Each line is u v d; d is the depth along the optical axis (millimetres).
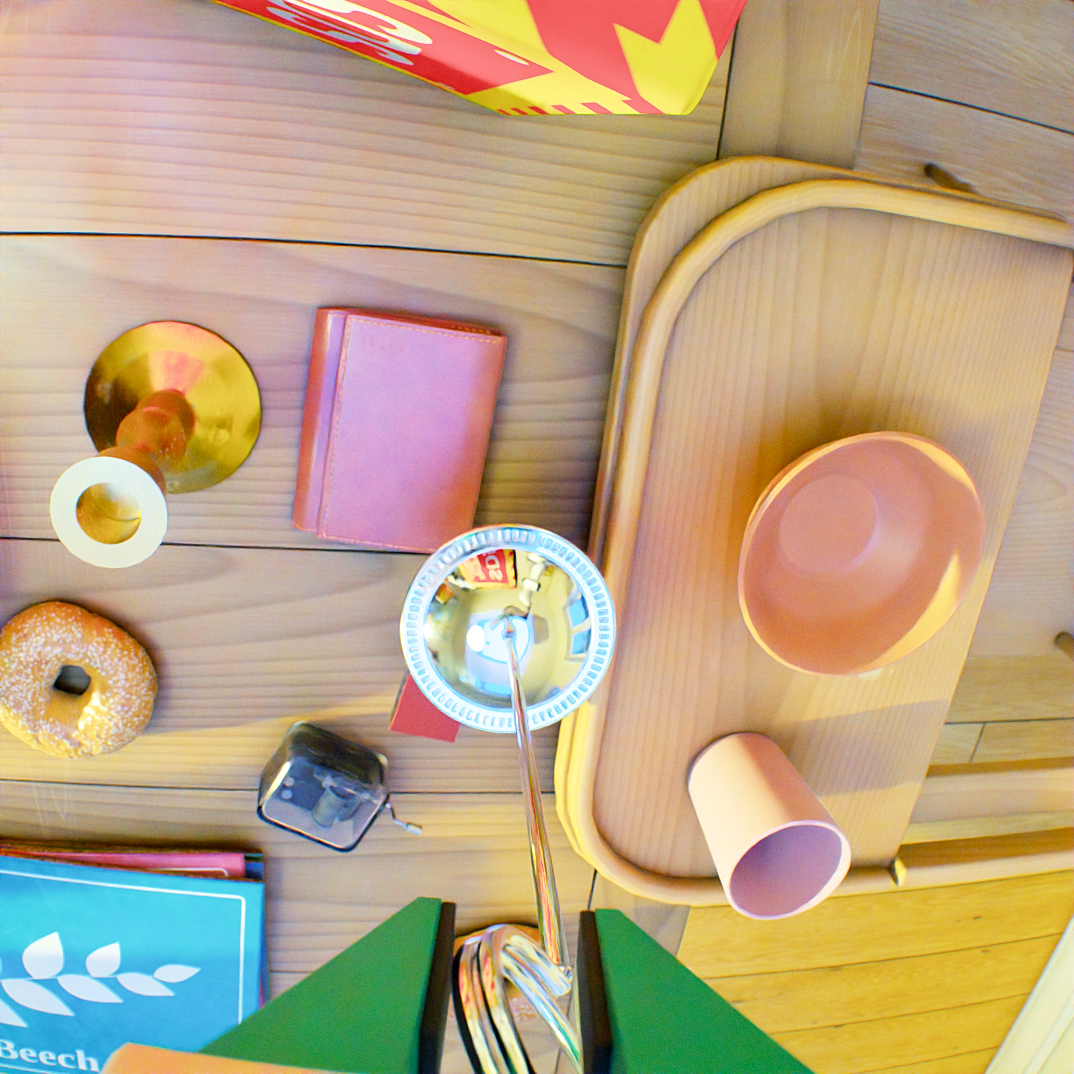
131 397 430
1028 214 442
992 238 445
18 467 447
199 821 545
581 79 197
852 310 450
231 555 483
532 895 605
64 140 391
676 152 436
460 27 190
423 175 424
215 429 444
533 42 177
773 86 429
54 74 378
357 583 500
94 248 413
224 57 389
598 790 541
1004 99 1177
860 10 418
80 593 478
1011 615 802
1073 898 1866
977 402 479
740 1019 101
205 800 540
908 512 479
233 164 409
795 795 482
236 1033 90
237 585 490
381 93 406
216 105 397
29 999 557
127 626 490
